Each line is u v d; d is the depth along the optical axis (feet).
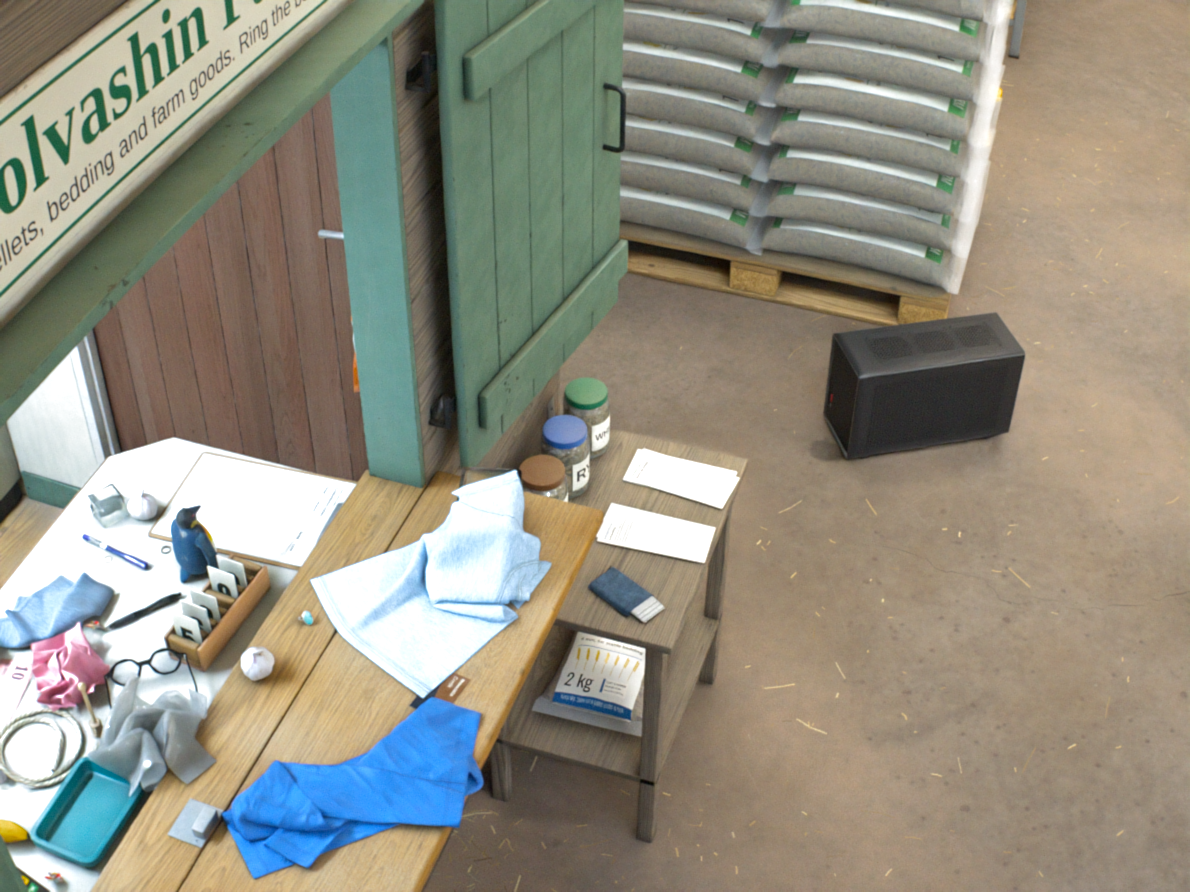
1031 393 14.041
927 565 12.279
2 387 4.092
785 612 11.875
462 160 7.129
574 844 10.178
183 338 11.158
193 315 10.971
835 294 15.107
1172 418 13.781
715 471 9.936
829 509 12.792
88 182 4.532
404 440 8.037
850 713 11.082
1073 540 12.503
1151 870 9.899
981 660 11.475
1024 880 9.892
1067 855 10.039
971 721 11.007
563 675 10.195
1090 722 10.971
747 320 14.866
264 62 5.436
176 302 10.948
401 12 6.022
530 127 7.679
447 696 7.101
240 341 10.970
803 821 10.328
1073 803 10.390
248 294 10.651
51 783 6.755
